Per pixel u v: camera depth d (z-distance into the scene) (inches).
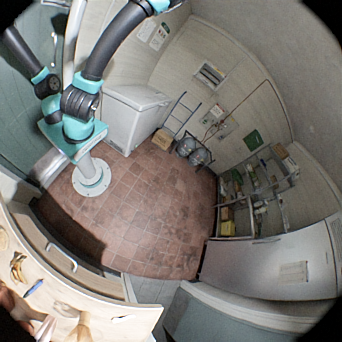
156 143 67.46
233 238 35.38
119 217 33.94
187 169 74.79
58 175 23.67
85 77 4.06
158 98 37.80
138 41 13.00
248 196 42.32
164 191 53.37
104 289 2.87
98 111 31.52
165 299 16.77
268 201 35.58
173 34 15.63
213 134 60.18
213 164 83.11
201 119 57.28
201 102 48.92
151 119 44.61
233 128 51.86
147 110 31.46
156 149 67.09
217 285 16.94
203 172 86.20
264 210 31.23
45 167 17.45
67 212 20.96
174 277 27.45
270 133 38.57
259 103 30.70
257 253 15.97
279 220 23.99
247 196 43.02
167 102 45.73
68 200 23.41
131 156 52.86
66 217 19.71
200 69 31.09
